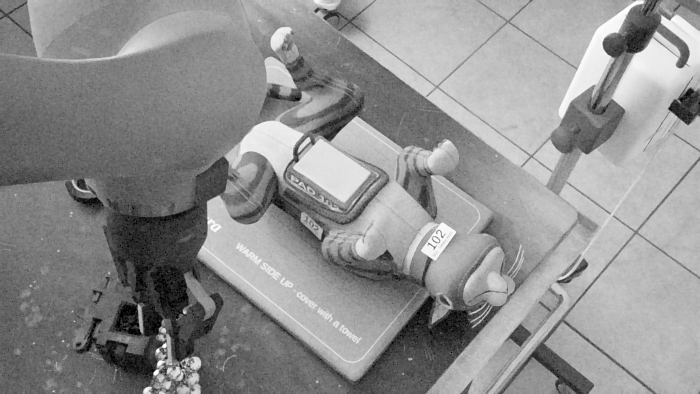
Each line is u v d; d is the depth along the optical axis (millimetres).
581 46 2332
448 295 987
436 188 1174
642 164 2160
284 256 1108
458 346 1083
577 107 1206
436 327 1093
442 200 1166
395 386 1052
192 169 563
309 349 1066
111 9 514
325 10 2233
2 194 1140
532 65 2289
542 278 1202
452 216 1155
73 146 493
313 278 1096
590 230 1246
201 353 1054
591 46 1197
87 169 512
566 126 1245
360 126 1215
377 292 1093
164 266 684
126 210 619
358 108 1103
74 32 520
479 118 2195
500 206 1187
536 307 1949
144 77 494
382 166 1185
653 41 1166
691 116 1172
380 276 1034
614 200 2103
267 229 1125
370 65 1289
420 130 1239
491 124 2186
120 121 496
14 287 1079
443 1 2376
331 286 1092
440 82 2242
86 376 1032
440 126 1245
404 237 1024
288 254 1109
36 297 1075
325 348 1052
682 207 2107
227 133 550
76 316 1067
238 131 559
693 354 1924
